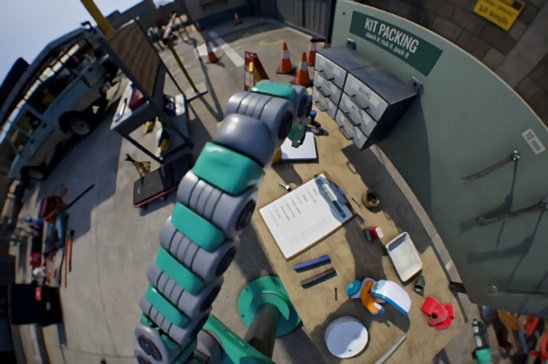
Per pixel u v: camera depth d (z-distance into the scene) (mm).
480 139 180
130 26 931
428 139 315
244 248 1267
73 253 1368
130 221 1499
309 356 795
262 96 203
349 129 470
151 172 1653
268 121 190
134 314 1018
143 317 156
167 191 1503
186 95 2336
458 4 573
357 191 572
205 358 264
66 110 1940
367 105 346
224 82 2375
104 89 2331
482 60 706
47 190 2228
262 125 188
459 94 190
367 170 602
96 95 2223
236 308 1045
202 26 4848
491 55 586
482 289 192
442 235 345
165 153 1736
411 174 421
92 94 2144
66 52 1700
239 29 3890
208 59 2994
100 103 3323
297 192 600
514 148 113
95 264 1282
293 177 633
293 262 497
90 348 734
